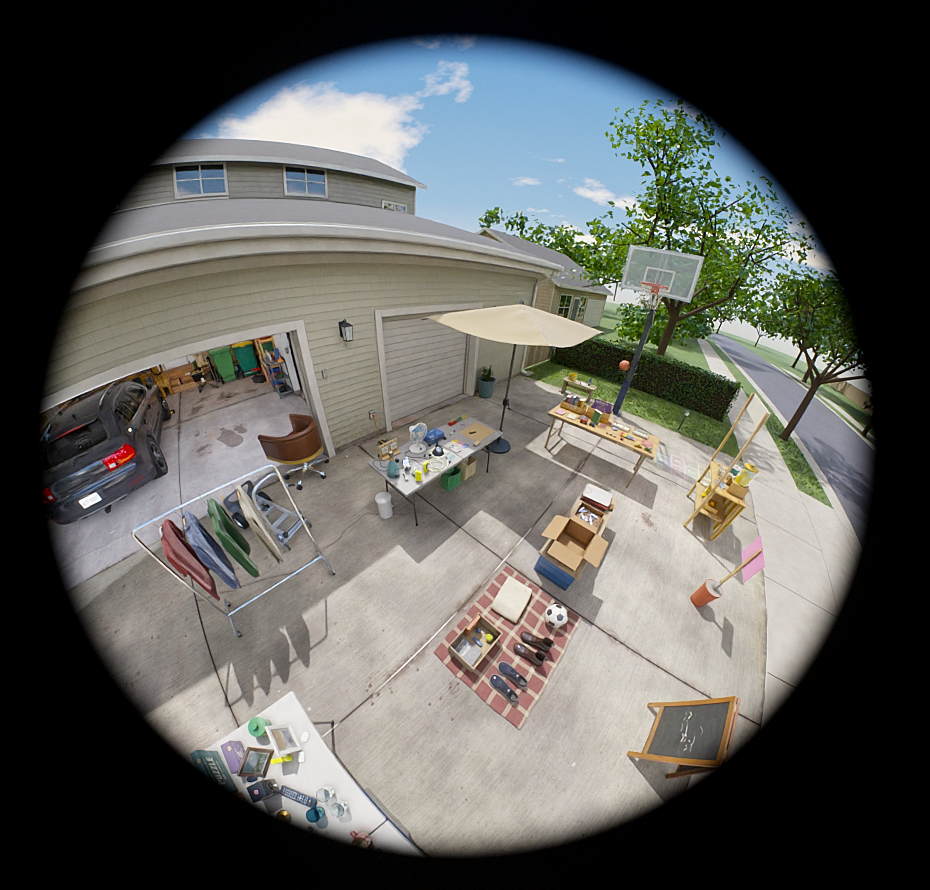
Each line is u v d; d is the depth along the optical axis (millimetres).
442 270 4140
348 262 2985
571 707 1636
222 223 1714
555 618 2118
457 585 2559
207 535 1696
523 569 2734
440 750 1399
